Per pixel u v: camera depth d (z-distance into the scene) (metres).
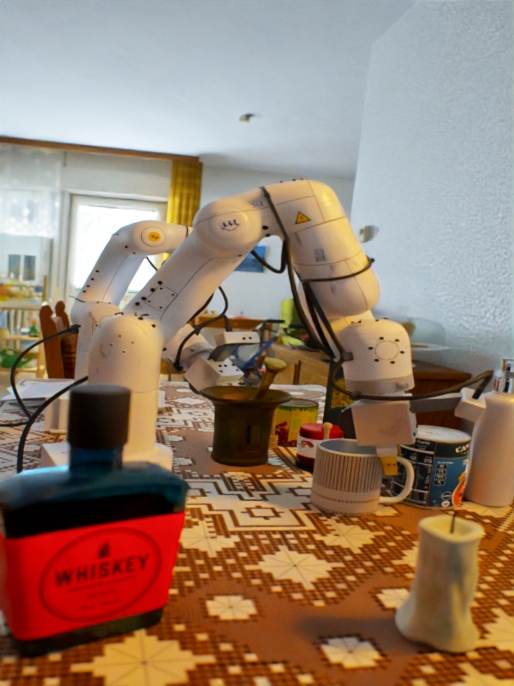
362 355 0.706
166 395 1.484
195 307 0.825
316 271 0.693
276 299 6.329
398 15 2.599
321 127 4.392
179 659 0.432
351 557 0.620
